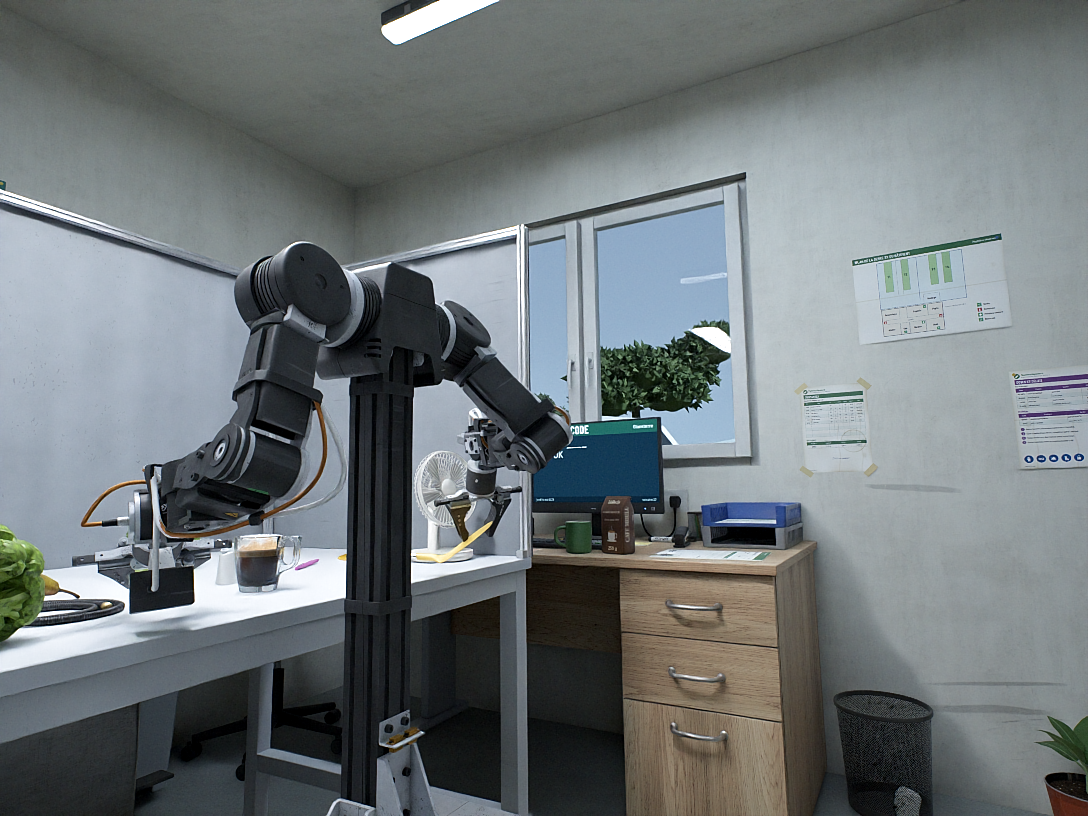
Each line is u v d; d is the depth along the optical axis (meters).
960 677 2.035
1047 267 2.027
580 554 1.919
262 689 1.862
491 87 2.625
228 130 2.869
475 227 3.102
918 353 2.169
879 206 2.268
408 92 2.651
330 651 3.156
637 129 2.741
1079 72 2.037
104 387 1.602
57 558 1.490
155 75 2.533
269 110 2.768
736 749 1.634
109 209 2.415
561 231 2.878
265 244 2.992
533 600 2.586
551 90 2.650
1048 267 2.025
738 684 1.646
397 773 0.847
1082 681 1.898
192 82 2.577
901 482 2.158
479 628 2.694
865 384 2.234
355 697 0.852
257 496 0.714
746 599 1.655
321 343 0.792
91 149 2.378
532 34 2.323
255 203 2.962
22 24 2.223
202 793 2.101
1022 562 1.988
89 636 0.782
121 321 1.648
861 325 2.257
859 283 2.274
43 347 1.493
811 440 2.300
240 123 2.864
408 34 2.188
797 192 2.404
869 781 2.049
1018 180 2.084
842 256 2.310
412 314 0.904
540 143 2.969
